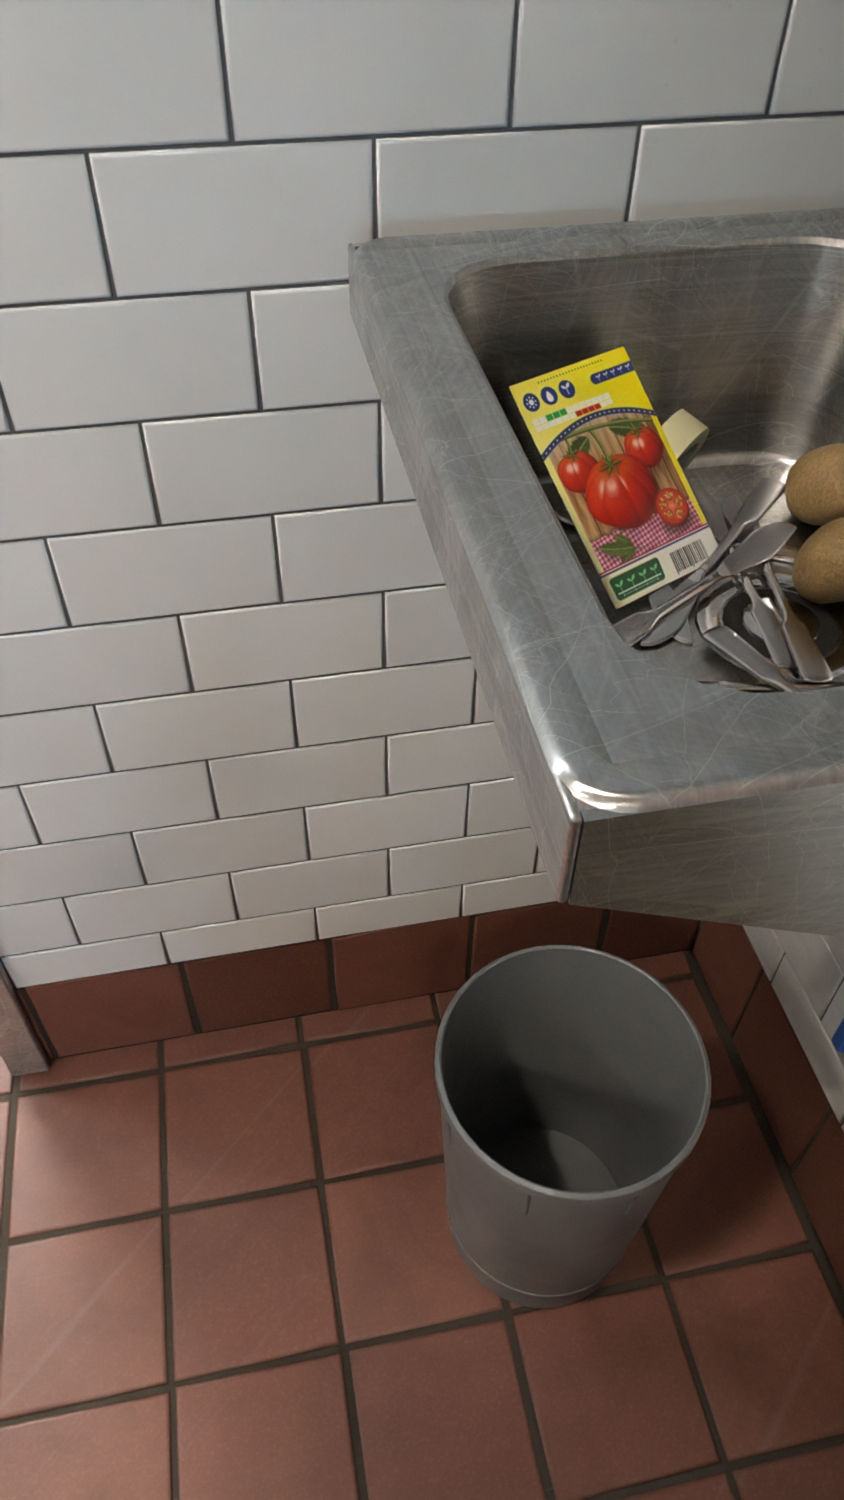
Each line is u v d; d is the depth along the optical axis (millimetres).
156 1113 1146
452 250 581
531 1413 956
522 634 352
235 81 552
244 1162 1110
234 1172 1102
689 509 599
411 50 558
